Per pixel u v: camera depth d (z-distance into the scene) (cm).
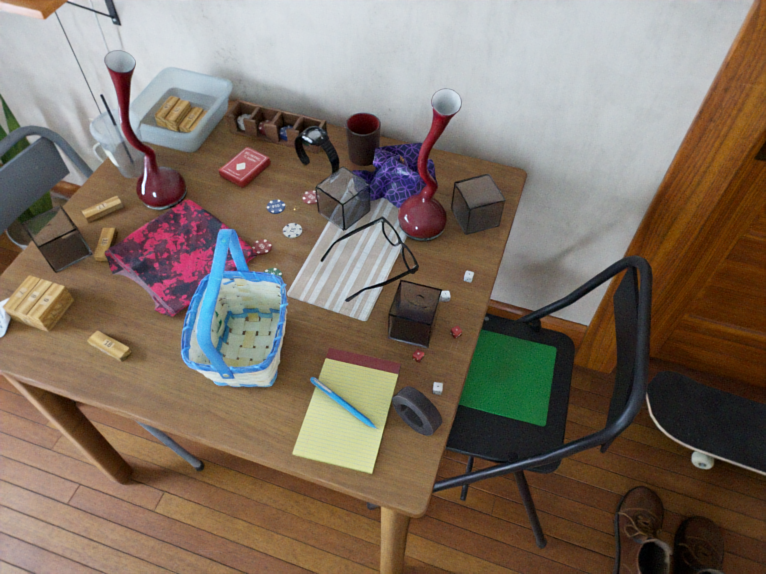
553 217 152.4
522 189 135.1
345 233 126.6
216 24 141.1
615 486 171.9
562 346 145.0
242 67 148.3
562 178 142.3
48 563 159.8
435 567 159.5
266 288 107.5
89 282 119.5
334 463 98.1
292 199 132.7
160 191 126.8
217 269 92.4
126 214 129.8
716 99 114.6
